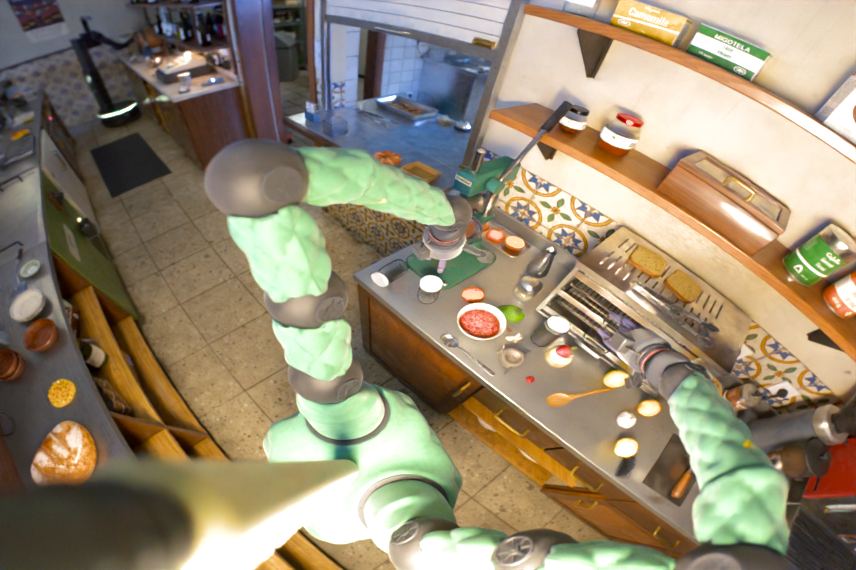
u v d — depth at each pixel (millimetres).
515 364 936
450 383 1207
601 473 826
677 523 717
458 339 1013
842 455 640
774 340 814
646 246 918
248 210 291
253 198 280
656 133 731
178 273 2001
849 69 329
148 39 2285
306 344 429
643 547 218
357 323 1975
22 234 1021
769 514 169
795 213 597
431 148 1424
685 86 596
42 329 795
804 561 516
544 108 874
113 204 2303
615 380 925
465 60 2798
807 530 580
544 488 1411
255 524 81
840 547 530
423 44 2681
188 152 2570
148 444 979
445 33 870
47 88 2468
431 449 647
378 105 1654
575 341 1021
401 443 636
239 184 268
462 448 1617
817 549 570
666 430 900
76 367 761
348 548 1239
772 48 406
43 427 632
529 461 1501
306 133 1421
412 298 1079
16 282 873
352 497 544
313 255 362
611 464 824
